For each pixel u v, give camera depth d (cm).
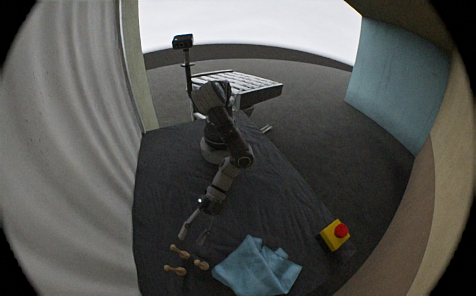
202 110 26.9
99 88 29.2
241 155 30.3
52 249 5.2
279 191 46.6
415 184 91.5
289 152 189.9
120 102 45.5
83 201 17.4
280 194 45.7
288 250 31.6
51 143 11.2
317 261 28.0
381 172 155.1
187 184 48.2
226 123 28.1
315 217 38.5
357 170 161.9
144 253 28.9
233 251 32.0
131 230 32.5
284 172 52.9
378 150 195.9
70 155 16.5
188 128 74.3
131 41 65.9
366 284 39.9
